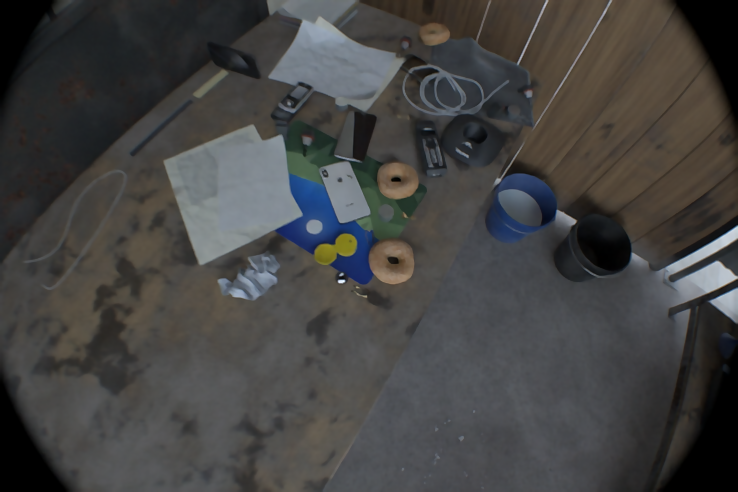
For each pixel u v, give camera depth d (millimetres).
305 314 592
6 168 661
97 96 801
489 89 847
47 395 504
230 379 540
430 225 677
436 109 804
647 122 1045
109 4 697
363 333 582
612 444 1196
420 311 602
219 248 638
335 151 734
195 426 506
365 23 957
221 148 739
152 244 636
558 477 1148
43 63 629
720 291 1155
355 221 672
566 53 1040
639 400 1269
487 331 1384
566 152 1335
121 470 468
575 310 1433
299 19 912
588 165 1319
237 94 814
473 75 863
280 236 654
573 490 1126
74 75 717
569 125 1236
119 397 516
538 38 1055
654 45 855
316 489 478
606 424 1230
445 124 795
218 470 481
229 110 790
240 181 700
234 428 509
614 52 947
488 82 856
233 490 470
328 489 1121
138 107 929
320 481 483
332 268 630
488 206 1644
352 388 543
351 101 814
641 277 1511
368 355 566
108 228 647
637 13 819
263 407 525
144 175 704
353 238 640
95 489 448
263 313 589
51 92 685
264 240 649
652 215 1304
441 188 716
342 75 852
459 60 894
